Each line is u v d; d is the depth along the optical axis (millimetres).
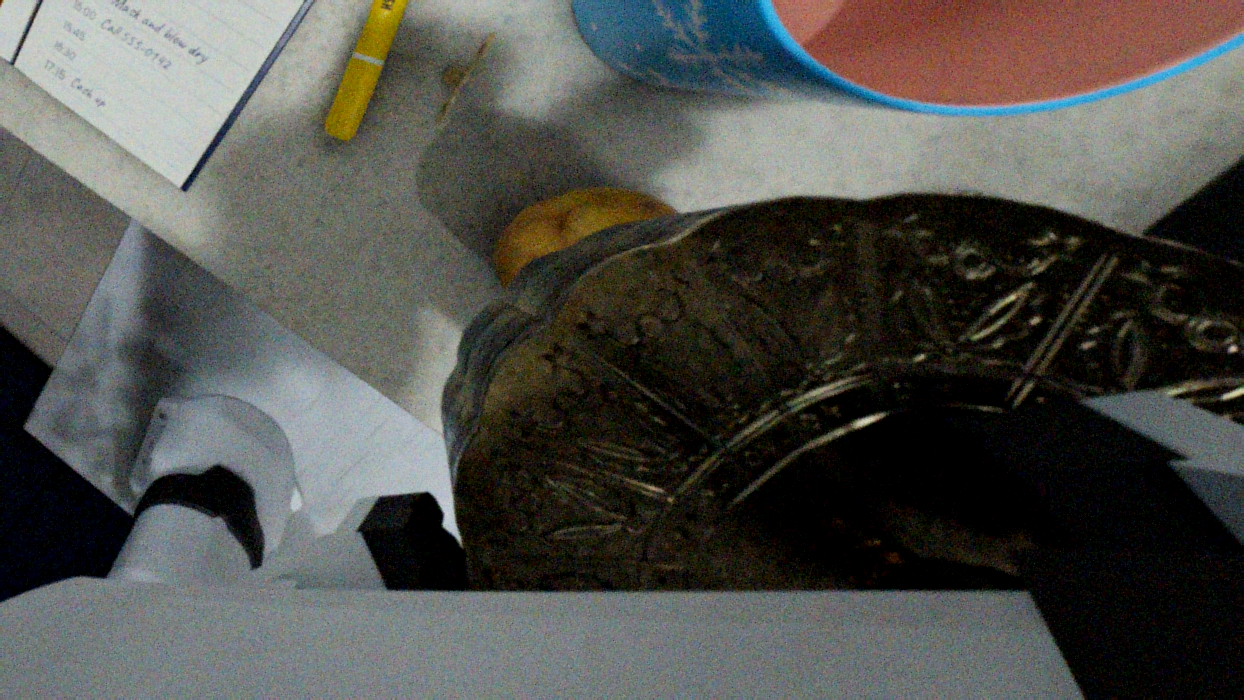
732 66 135
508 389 77
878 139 178
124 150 340
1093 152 152
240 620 61
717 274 65
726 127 200
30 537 988
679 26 145
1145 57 89
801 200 61
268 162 299
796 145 190
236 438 488
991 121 162
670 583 63
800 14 177
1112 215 152
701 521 62
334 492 502
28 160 1320
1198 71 137
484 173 248
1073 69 97
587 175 228
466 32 238
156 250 533
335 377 475
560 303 76
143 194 341
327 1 264
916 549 52
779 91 131
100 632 72
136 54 311
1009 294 50
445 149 254
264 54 278
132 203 346
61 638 75
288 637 54
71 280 1347
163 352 558
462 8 236
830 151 185
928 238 54
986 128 163
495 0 229
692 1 135
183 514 409
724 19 125
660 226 79
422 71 251
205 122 302
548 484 72
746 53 125
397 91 258
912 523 52
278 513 467
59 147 362
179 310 537
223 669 53
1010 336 50
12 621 87
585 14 204
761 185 198
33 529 1004
